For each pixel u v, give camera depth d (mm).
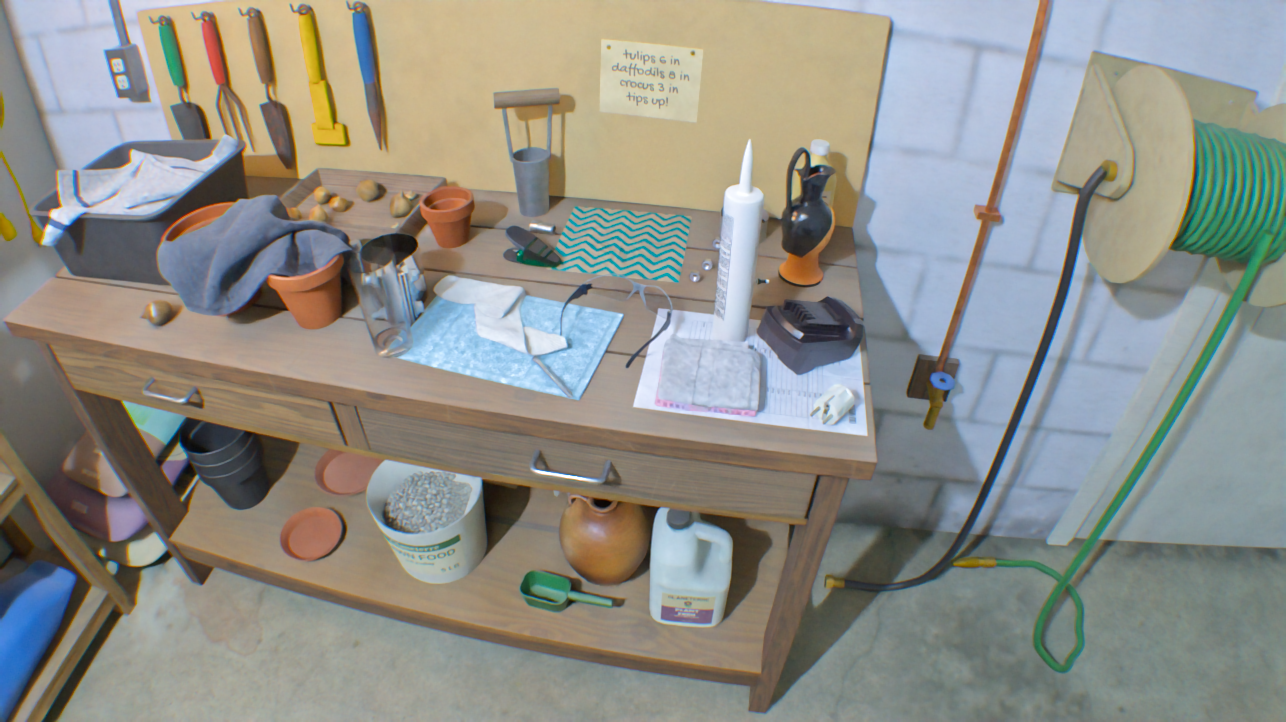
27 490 1149
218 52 1207
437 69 1202
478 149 1291
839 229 1266
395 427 992
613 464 958
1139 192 891
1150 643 1468
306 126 1310
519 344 961
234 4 1163
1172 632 1485
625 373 949
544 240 1207
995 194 1166
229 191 1170
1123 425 1442
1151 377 1351
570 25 1122
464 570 1407
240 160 1186
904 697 1412
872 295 1372
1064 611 1562
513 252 1168
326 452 1641
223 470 1393
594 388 925
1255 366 1299
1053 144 1118
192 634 1436
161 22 1179
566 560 1466
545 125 1241
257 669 1392
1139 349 1333
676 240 1215
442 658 1466
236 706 1315
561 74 1178
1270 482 1494
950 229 1255
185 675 1352
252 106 1297
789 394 925
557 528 1531
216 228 963
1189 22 937
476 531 1379
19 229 1403
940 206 1232
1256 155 818
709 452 867
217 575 1573
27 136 1382
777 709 1400
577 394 909
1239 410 1378
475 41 1161
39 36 1267
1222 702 1318
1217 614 1511
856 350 999
